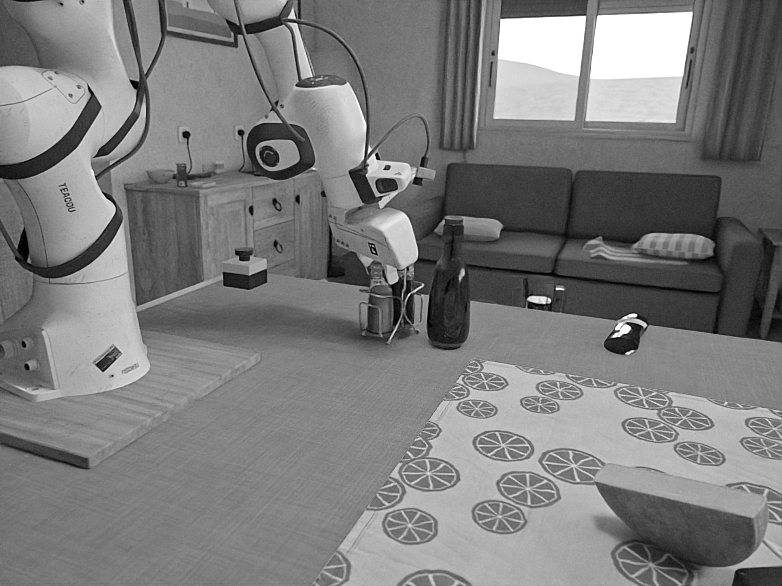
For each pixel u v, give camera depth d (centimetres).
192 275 295.3
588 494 62.5
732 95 353.1
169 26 310.1
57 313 76.3
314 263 395.9
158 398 77.5
